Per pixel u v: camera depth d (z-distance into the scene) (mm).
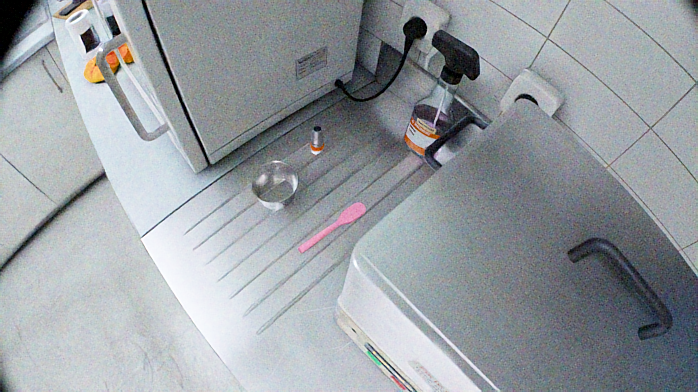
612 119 389
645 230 261
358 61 733
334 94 682
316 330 475
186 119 431
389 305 211
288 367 446
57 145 1079
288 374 442
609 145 416
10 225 1049
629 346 207
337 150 618
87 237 1327
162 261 483
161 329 1223
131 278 1289
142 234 496
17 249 1206
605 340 208
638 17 271
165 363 1167
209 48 372
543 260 230
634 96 341
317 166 597
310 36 494
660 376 198
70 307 1172
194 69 379
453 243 226
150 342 1191
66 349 1088
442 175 253
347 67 637
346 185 587
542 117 301
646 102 331
